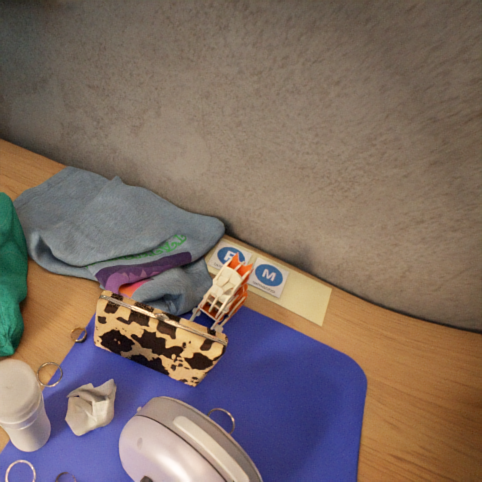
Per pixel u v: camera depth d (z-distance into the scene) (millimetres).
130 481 328
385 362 389
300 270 464
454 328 427
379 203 366
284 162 393
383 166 346
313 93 334
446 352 396
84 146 559
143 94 438
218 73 367
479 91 309
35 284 459
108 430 354
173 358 342
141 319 320
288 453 336
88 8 397
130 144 506
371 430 349
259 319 420
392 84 314
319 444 339
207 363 323
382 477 327
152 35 378
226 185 462
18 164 598
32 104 558
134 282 431
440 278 394
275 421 354
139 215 494
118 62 424
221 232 475
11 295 389
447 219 357
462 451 344
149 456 240
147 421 258
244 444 343
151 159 503
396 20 299
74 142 565
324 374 380
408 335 407
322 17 308
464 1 292
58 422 359
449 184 341
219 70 364
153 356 358
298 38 318
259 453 338
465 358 393
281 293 442
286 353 395
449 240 368
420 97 314
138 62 410
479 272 381
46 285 458
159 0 353
